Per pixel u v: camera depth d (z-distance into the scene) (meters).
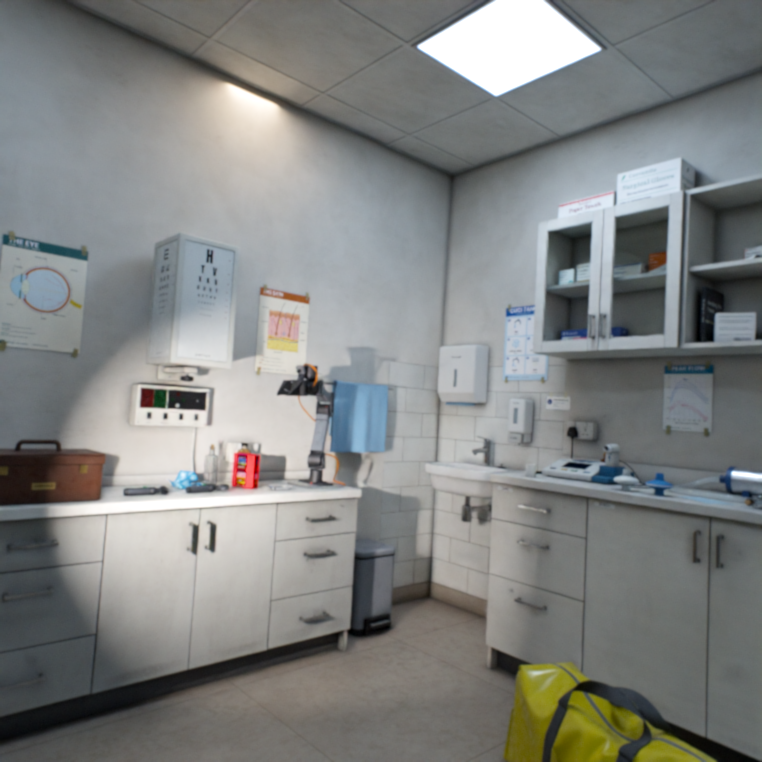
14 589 1.990
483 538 3.575
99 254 2.557
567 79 2.815
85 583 2.130
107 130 2.580
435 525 3.863
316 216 3.284
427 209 3.847
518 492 2.734
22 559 2.004
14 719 2.050
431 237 3.871
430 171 3.865
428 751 2.089
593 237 2.852
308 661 2.760
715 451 2.679
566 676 1.953
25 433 2.378
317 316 3.287
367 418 3.408
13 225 2.354
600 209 2.837
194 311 2.481
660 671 2.225
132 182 2.646
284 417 3.149
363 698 2.439
